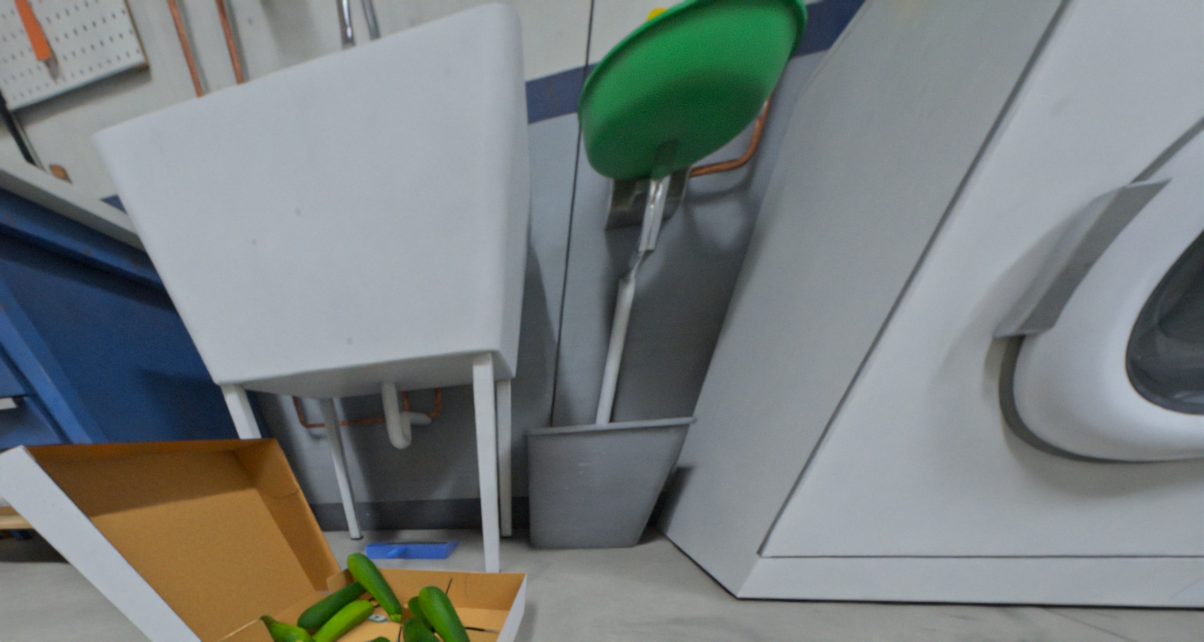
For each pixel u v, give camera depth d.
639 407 1.041
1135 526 0.505
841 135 0.530
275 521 0.738
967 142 0.360
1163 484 0.471
